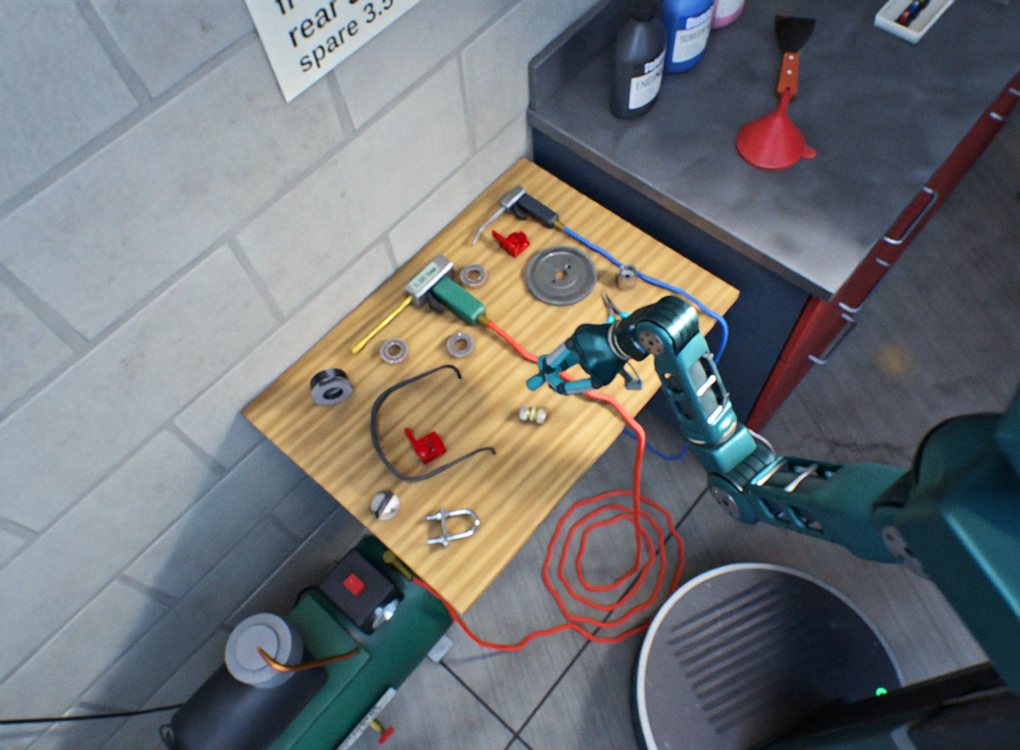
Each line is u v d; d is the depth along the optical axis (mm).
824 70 1476
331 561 1982
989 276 2305
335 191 1187
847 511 853
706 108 1447
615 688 1835
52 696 1381
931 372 2172
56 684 1370
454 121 1318
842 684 1590
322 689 1499
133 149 888
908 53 1486
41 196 836
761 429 2005
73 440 1070
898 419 2112
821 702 1577
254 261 1139
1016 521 607
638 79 1361
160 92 872
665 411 2013
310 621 1558
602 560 1970
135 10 799
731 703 1582
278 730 1387
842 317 1899
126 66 827
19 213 828
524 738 1795
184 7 838
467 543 1193
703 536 1988
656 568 1956
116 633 1422
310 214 1173
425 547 1193
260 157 1036
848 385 2164
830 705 1568
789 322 1401
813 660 1613
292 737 1464
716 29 1540
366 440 1279
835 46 1504
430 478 1244
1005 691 721
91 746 1584
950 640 1854
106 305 982
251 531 1587
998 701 714
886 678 1592
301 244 1196
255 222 1096
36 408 991
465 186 1457
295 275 1227
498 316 1379
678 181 1373
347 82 1079
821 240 1301
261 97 983
